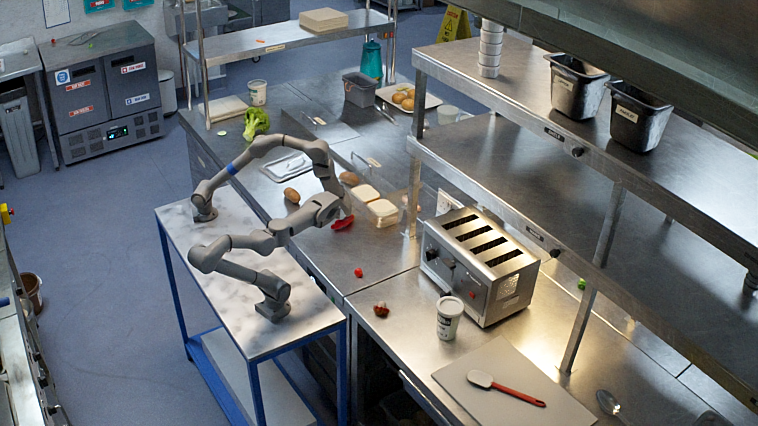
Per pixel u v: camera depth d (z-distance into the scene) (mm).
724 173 1464
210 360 2854
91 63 4296
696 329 1458
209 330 3050
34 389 1736
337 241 2443
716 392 1811
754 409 1290
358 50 6790
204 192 2426
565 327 2079
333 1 8474
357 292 2205
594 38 480
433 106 3461
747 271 1656
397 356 1967
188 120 3280
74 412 2717
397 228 2526
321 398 2919
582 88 1577
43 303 3329
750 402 1297
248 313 2071
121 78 4508
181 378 2966
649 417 1744
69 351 3043
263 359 1944
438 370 1900
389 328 2063
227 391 2737
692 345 1429
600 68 485
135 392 2865
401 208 2643
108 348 3090
